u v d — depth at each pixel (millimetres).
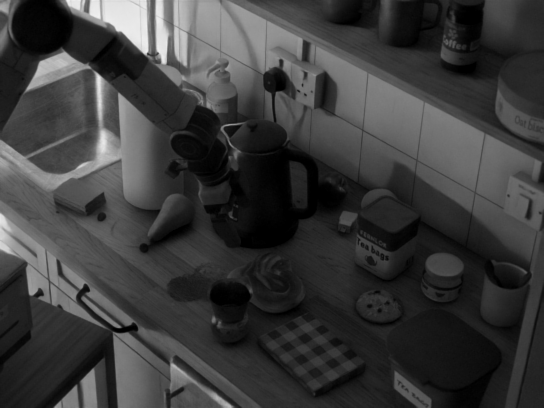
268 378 2088
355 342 2168
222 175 2045
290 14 2238
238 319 2120
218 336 2141
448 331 1977
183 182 2562
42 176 2564
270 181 2317
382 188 2517
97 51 1895
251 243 2372
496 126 1937
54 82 2897
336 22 2207
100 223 2438
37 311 2341
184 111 1971
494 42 2138
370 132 2474
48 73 2914
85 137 3002
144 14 2920
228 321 2118
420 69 2082
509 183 2195
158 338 2214
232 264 2341
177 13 2815
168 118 1964
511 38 2105
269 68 2588
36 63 1884
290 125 2665
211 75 2813
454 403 1918
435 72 2074
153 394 2435
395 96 2374
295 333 2155
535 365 1734
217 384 2116
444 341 1957
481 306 2220
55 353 2246
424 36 2180
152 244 2386
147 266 2330
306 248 2387
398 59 2109
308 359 2101
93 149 2959
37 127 2915
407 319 2222
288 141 2308
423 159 2387
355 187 2562
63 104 2945
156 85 1945
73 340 2276
